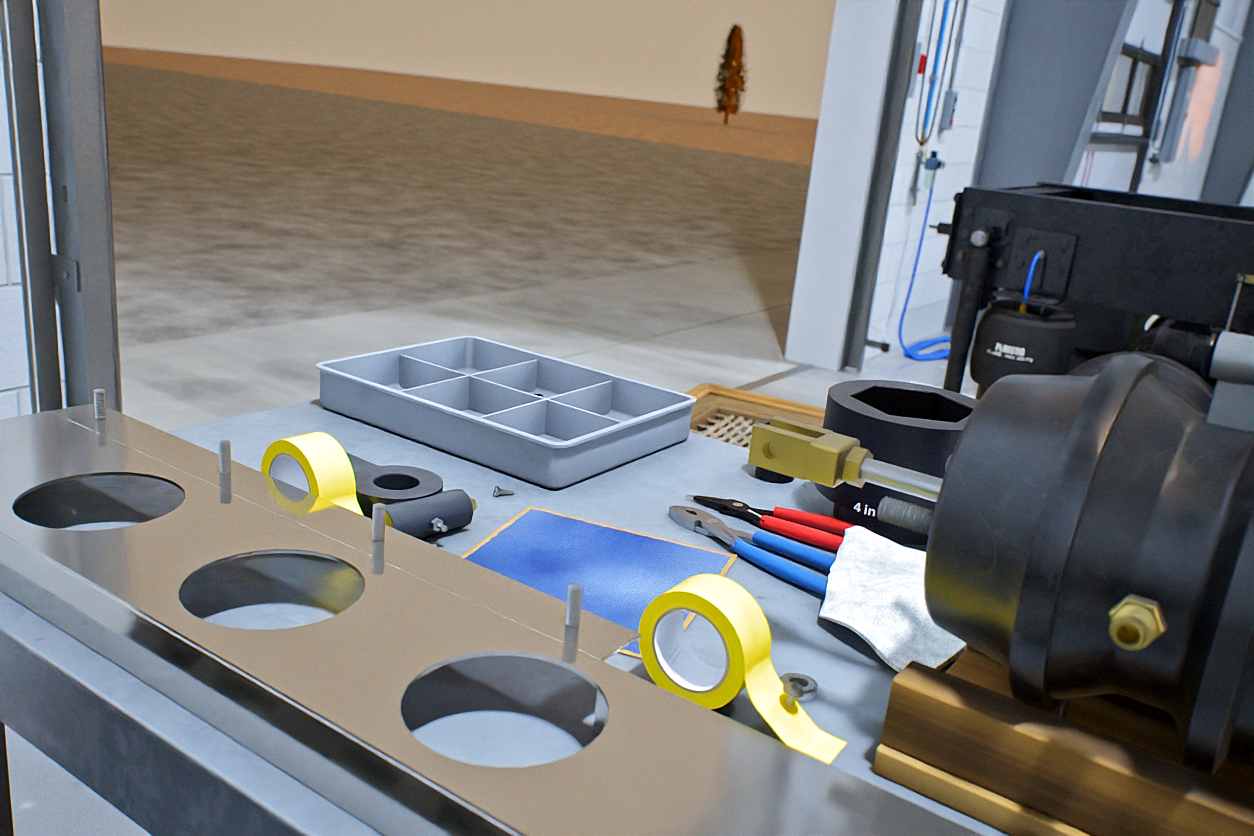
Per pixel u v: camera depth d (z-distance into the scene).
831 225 5.315
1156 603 0.536
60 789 1.932
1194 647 0.542
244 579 0.812
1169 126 10.793
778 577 0.904
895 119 5.128
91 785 0.696
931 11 5.311
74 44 1.934
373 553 0.763
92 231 2.043
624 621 0.802
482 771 0.539
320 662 0.621
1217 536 0.542
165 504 0.929
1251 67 13.386
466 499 0.924
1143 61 9.170
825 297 5.409
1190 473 0.562
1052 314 3.055
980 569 0.600
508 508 0.991
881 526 0.999
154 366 4.422
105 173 2.031
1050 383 0.631
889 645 0.784
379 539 0.783
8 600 0.752
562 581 0.855
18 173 2.004
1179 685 0.562
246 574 0.820
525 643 0.663
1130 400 0.588
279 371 4.522
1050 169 6.280
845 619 0.804
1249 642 0.511
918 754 0.637
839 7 5.079
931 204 5.992
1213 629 0.525
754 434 0.748
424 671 0.623
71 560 0.712
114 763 0.672
